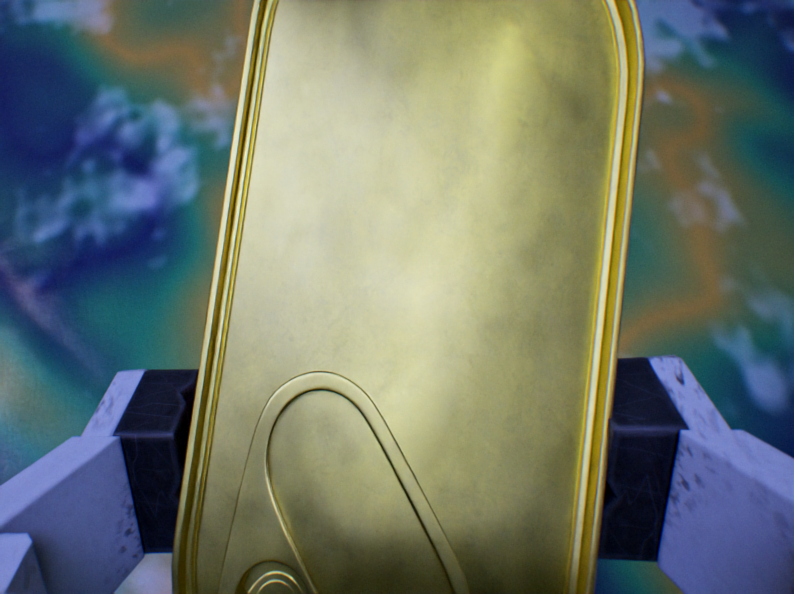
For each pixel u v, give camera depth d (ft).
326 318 0.288
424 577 0.276
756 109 1.204
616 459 0.266
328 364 0.286
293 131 0.296
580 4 0.292
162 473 0.295
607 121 0.287
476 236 0.287
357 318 0.287
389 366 0.285
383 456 0.281
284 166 0.295
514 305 0.283
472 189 0.289
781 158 1.155
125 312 1.048
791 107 1.205
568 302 0.282
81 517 0.276
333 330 0.287
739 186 1.131
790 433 0.945
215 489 0.285
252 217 0.294
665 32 1.292
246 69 0.290
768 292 1.043
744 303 1.035
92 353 1.018
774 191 1.126
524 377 0.280
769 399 0.968
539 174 0.287
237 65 1.275
